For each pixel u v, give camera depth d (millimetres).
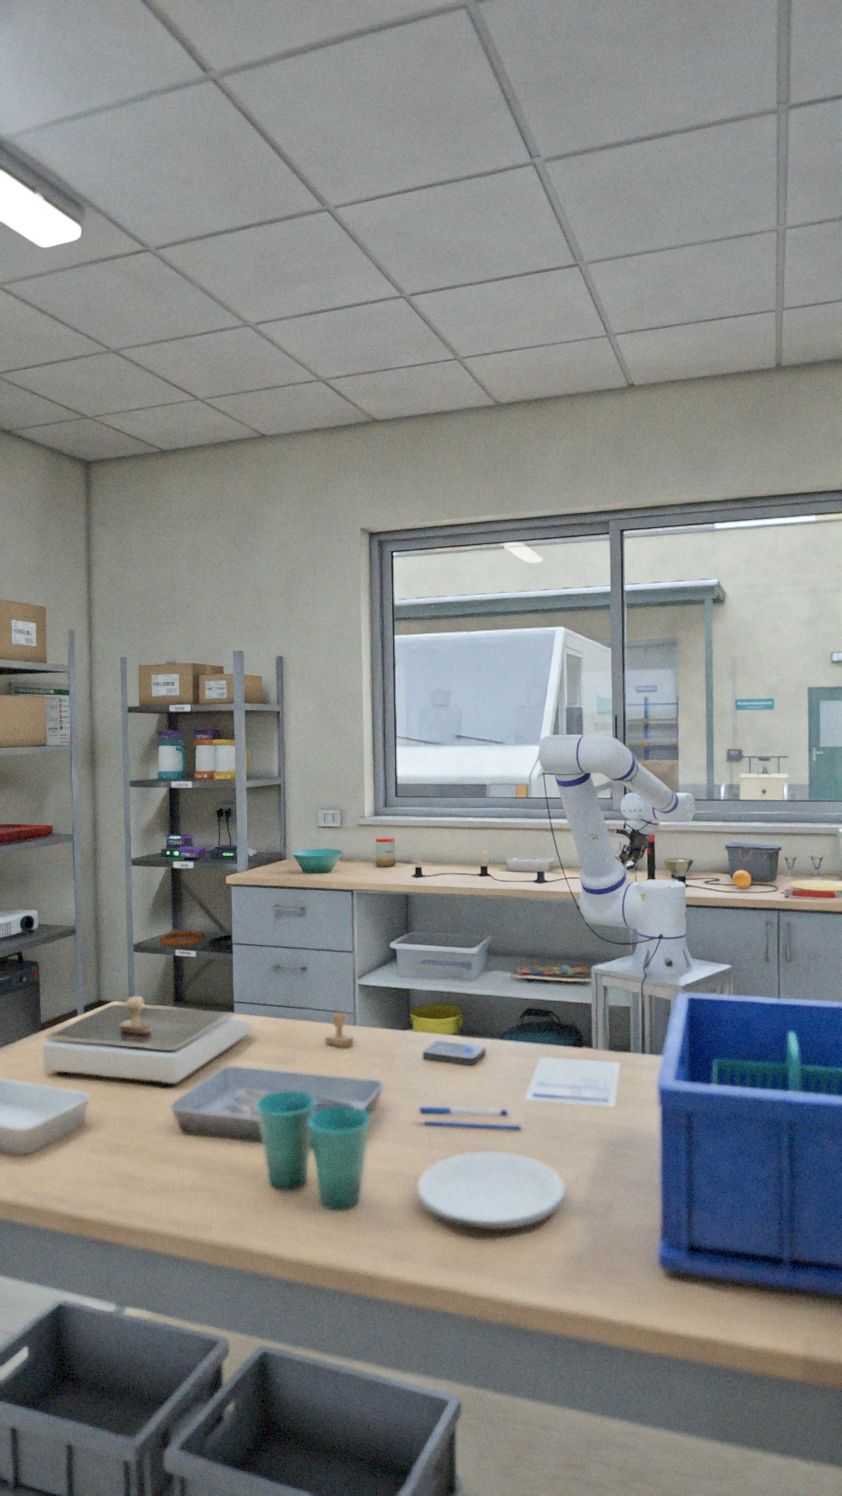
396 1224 1211
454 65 2109
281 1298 1187
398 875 4136
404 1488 1418
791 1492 1601
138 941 5138
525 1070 1753
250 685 4608
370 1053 1860
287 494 4763
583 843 3213
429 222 2780
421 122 2311
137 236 2837
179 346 3647
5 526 4618
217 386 4082
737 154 2458
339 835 4710
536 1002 4373
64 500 5009
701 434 4075
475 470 4425
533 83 2174
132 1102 1628
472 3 1934
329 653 4704
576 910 4299
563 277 3135
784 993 3418
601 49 2064
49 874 4884
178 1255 1194
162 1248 1202
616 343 3707
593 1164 1369
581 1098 1613
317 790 4745
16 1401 1780
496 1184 1290
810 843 3965
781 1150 1050
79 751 5107
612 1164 1367
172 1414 1600
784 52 2086
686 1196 1071
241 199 2637
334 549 4681
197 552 4951
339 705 4693
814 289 3239
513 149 2426
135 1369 1841
